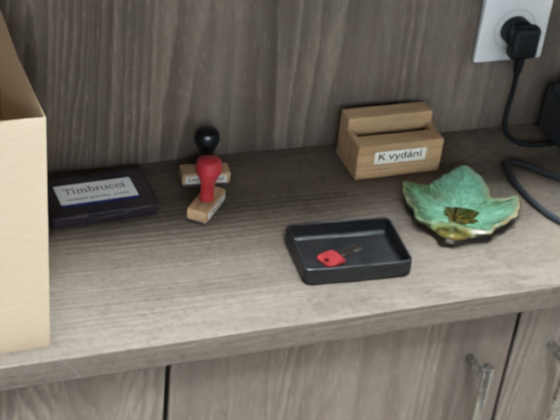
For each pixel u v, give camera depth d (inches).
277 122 59.47
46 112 55.42
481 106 62.64
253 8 55.57
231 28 55.81
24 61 53.69
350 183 58.53
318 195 57.55
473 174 58.54
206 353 49.79
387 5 57.58
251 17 55.80
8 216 44.24
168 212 55.57
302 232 54.51
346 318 51.02
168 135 58.04
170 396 51.34
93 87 55.42
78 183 55.67
